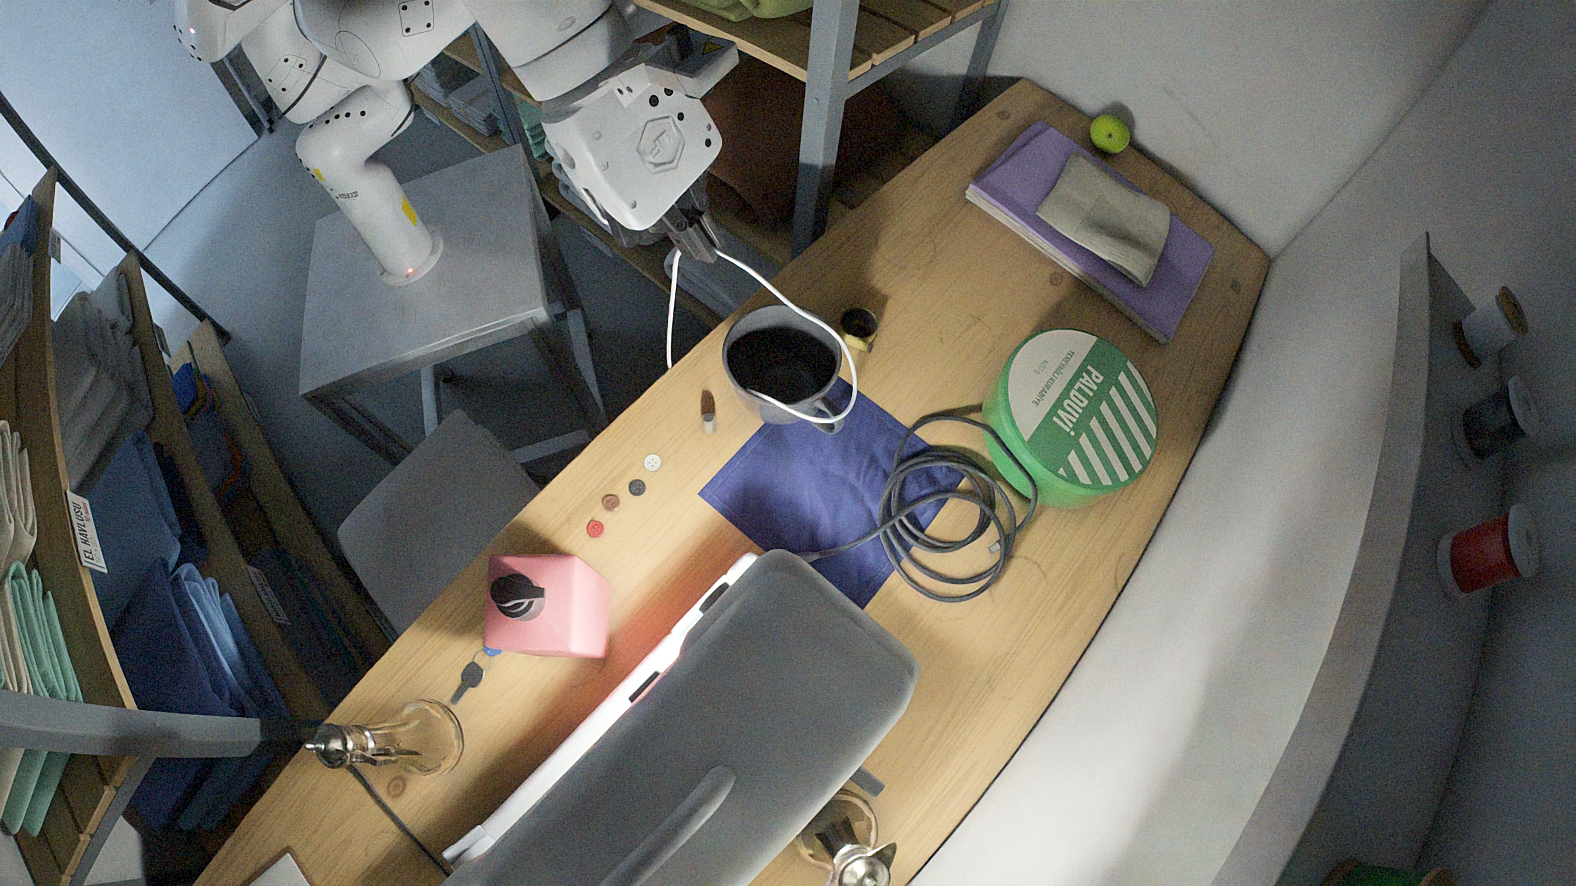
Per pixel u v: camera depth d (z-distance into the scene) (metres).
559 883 0.259
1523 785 0.081
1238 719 0.289
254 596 0.773
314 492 1.366
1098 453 0.583
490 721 0.533
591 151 0.344
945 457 0.655
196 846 0.589
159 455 0.805
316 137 0.589
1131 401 0.608
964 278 0.745
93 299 0.929
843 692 0.305
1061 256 0.752
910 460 0.638
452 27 0.298
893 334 0.709
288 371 1.493
